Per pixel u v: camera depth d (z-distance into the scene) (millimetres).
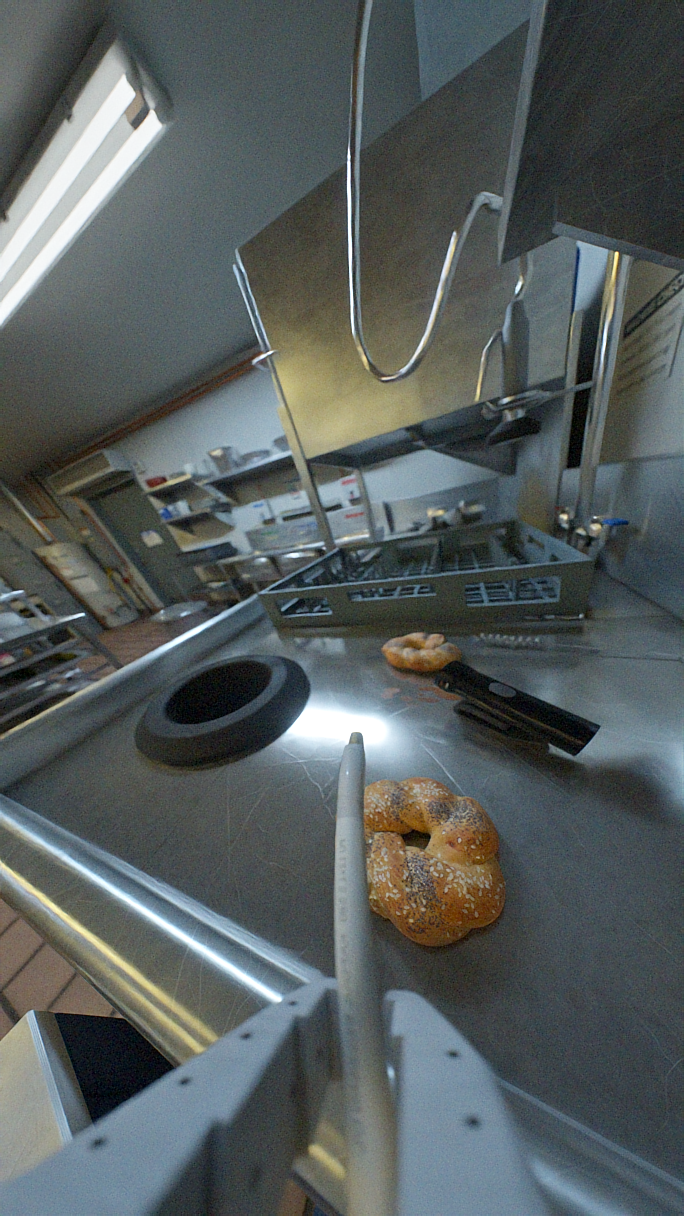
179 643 488
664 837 154
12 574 3196
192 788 251
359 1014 50
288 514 2454
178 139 854
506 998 117
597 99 155
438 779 211
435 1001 120
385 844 159
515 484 1249
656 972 116
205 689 416
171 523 2841
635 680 260
